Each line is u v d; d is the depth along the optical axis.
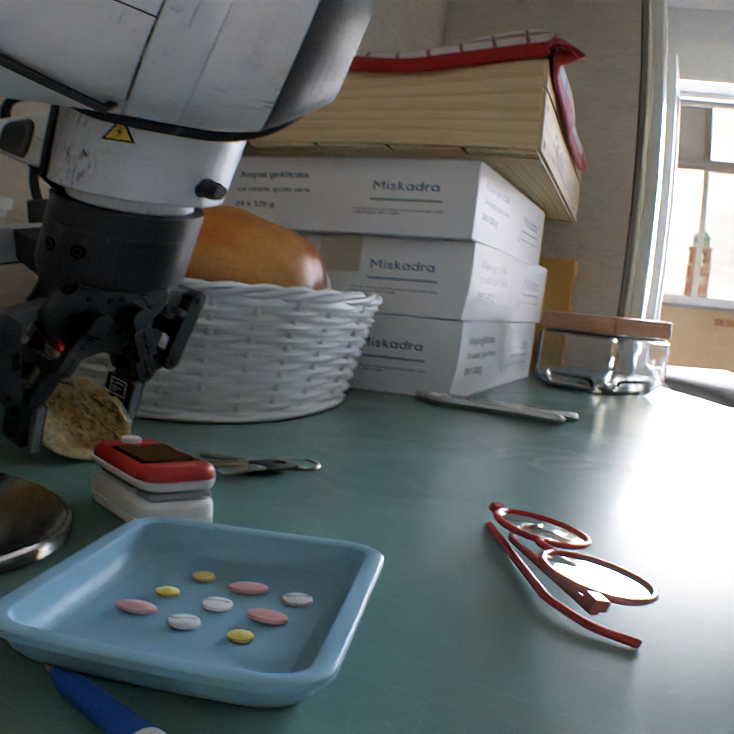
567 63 0.690
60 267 0.341
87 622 0.201
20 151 0.343
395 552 0.306
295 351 0.581
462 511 0.377
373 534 0.328
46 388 0.371
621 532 0.355
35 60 0.206
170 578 0.245
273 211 0.845
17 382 0.352
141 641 0.194
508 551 0.307
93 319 0.365
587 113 1.378
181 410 0.548
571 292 1.275
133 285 0.350
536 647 0.220
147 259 0.346
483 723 0.171
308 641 0.207
